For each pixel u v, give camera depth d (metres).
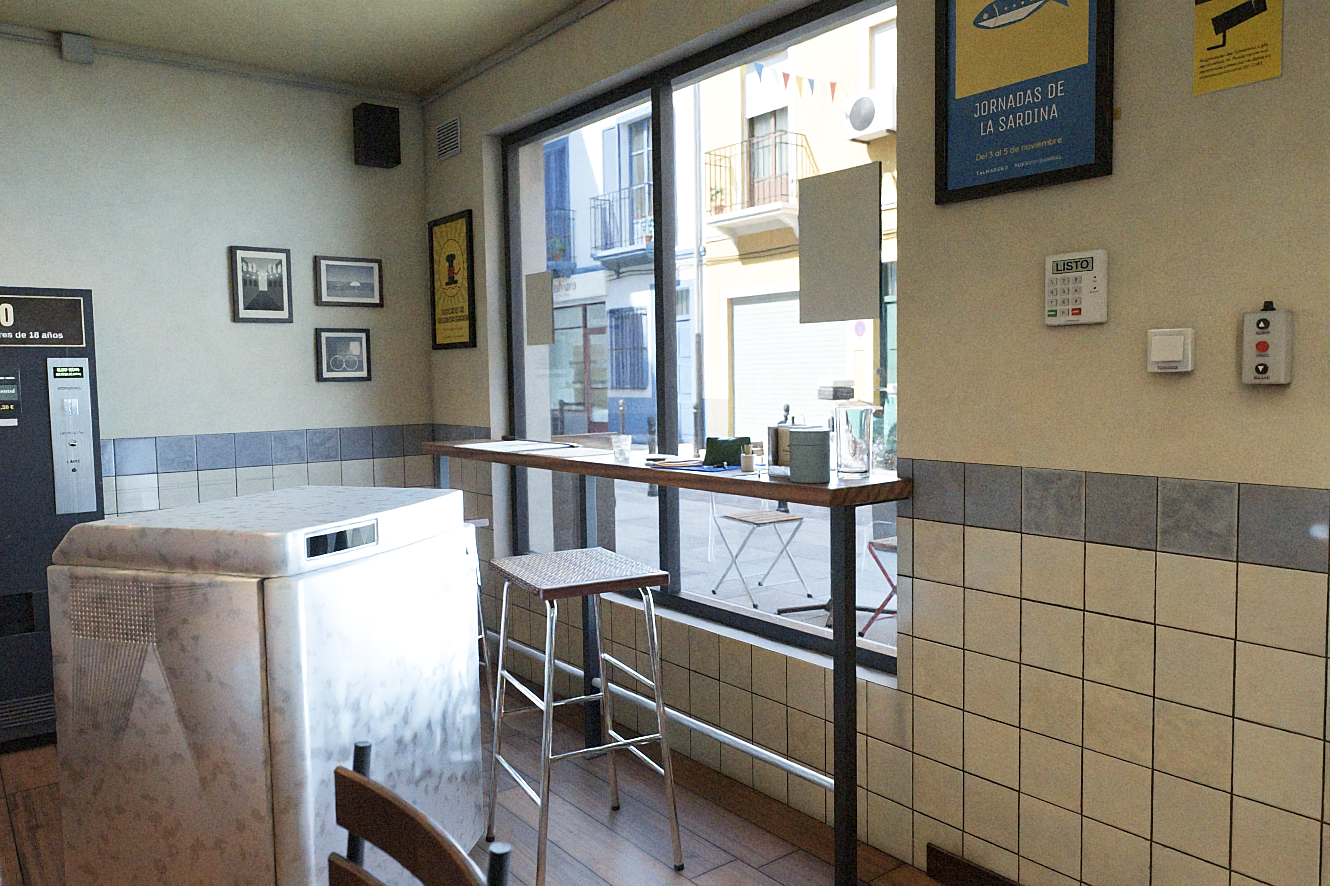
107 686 2.036
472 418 4.295
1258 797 1.799
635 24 3.189
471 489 4.342
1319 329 1.680
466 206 4.229
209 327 4.009
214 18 3.521
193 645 1.954
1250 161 1.751
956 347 2.270
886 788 2.513
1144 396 1.927
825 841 2.596
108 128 3.755
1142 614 1.954
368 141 4.255
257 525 1.989
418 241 4.553
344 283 4.328
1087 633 2.050
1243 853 1.826
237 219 4.058
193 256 3.960
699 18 2.933
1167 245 1.875
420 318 4.575
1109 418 1.986
